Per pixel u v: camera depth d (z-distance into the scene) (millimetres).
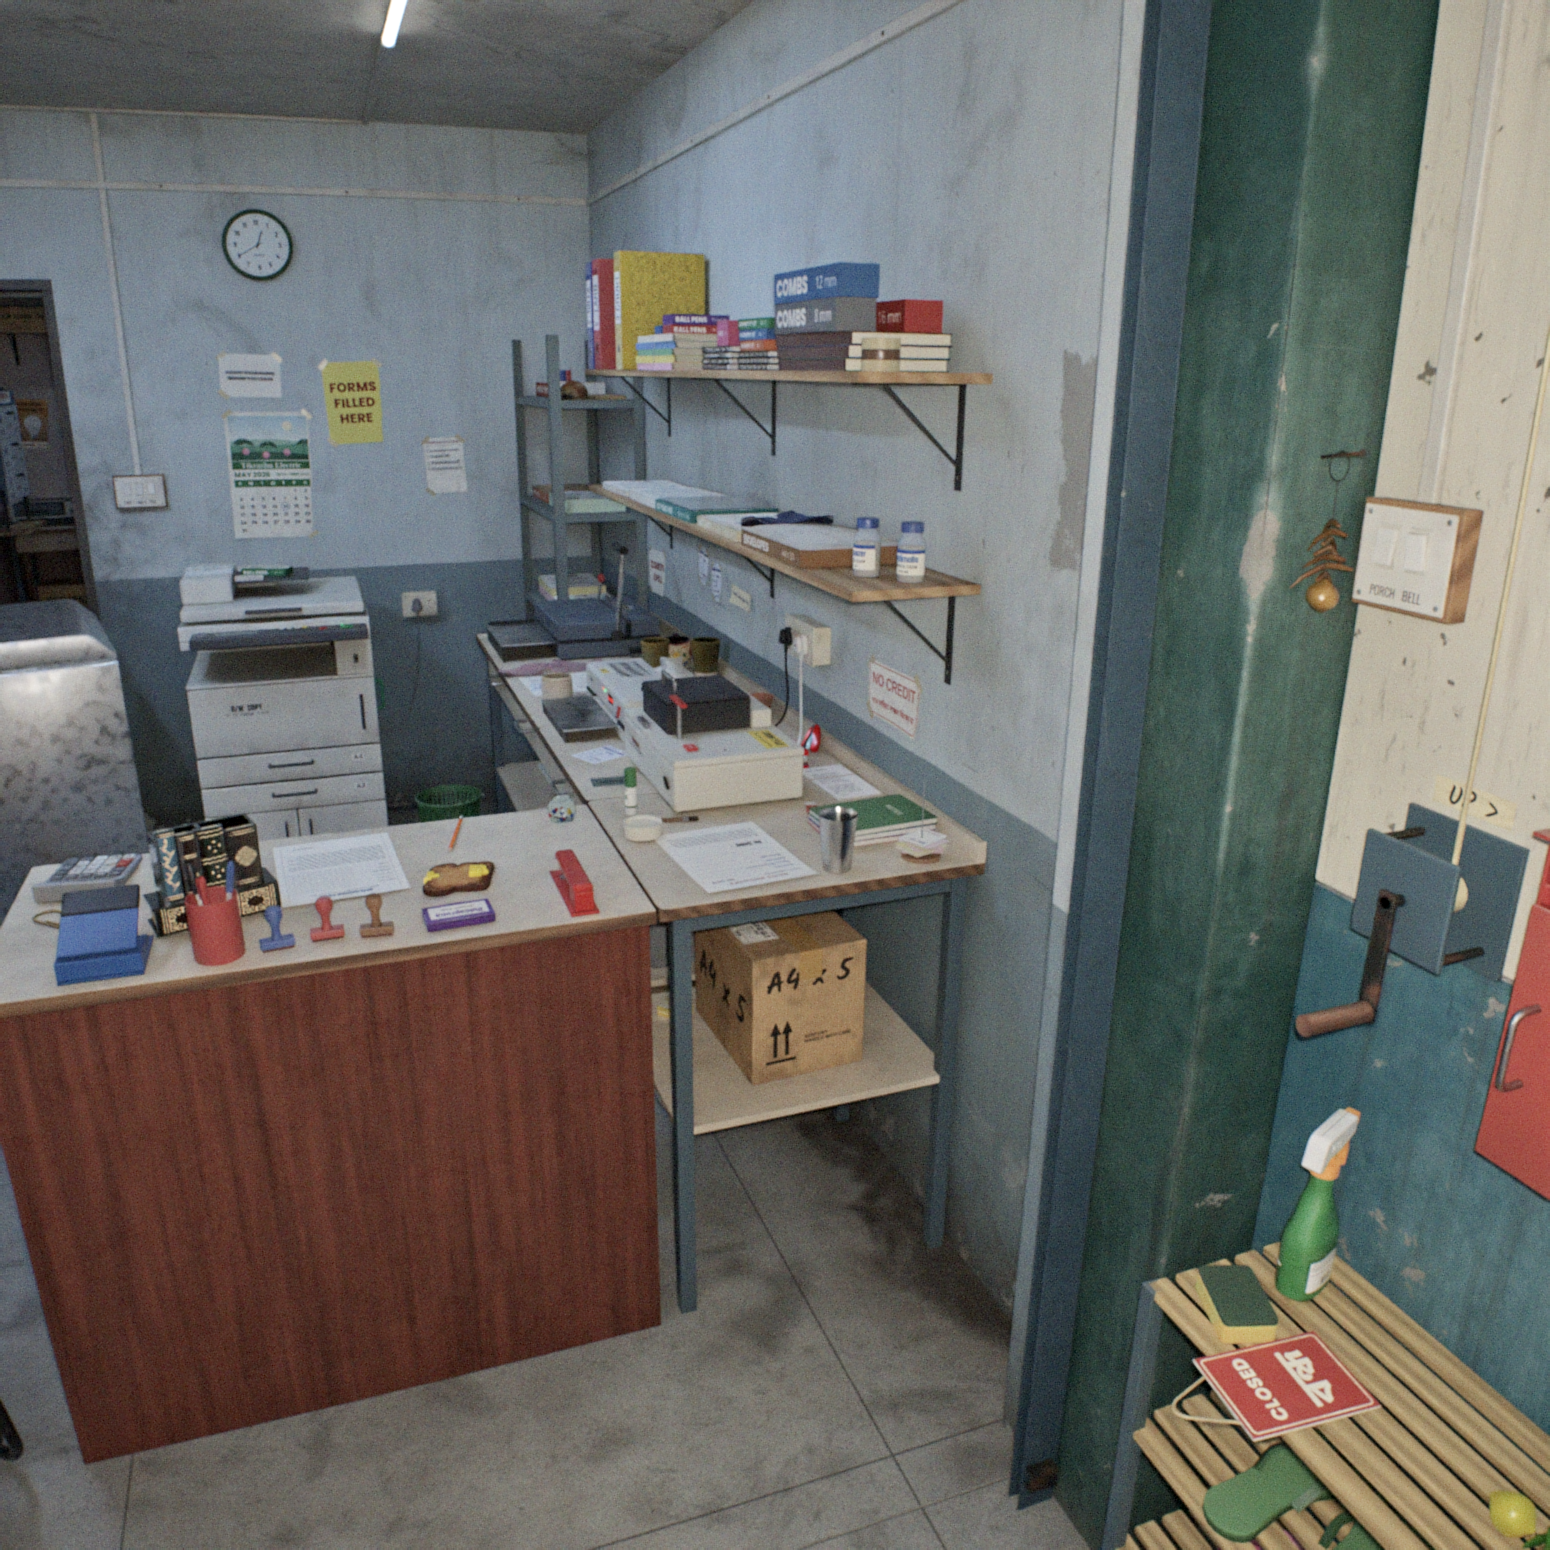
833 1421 2088
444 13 2942
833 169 2533
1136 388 1379
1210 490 1374
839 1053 2404
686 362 2953
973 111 2000
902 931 2606
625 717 2784
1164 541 1459
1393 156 1225
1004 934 2195
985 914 2254
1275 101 1218
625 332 3311
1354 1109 1453
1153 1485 1756
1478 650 1232
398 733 4942
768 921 2423
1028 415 1949
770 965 2275
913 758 2471
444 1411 2095
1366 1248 1453
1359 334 1271
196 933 1794
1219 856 1425
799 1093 2321
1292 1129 1557
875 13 2283
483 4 2871
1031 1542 1861
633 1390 2149
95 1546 1818
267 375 4381
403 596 4745
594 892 2087
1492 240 1162
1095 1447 1807
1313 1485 1373
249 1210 1931
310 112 4081
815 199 2635
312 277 4338
